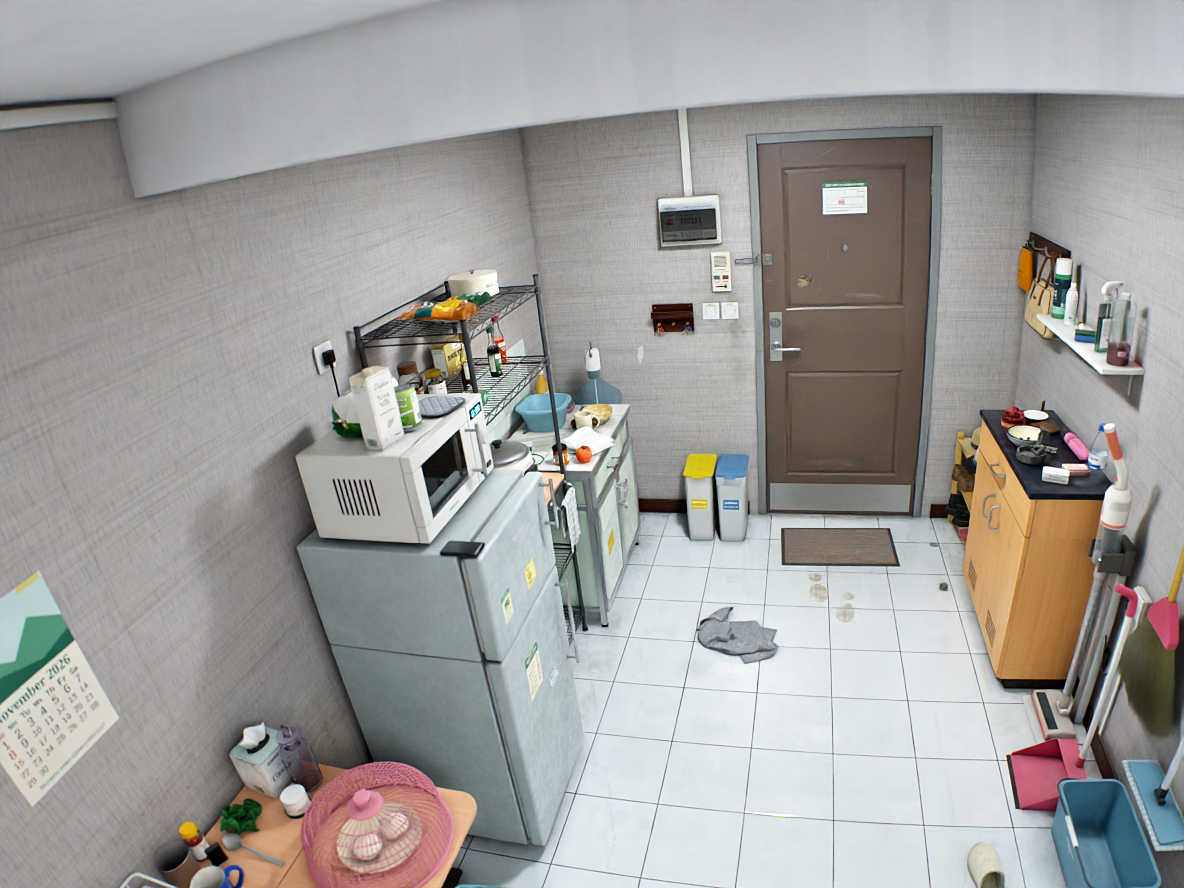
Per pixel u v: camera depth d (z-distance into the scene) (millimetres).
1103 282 2326
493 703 1993
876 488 3894
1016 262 3206
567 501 2889
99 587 1333
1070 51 891
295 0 909
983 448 2937
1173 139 1718
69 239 1242
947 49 941
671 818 2329
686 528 4083
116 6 726
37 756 1161
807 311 3582
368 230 2280
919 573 3419
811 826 2223
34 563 1188
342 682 2163
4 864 1062
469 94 1145
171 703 1506
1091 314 2455
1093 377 2458
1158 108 1779
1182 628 1750
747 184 3387
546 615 2234
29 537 1179
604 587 3245
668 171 3453
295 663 1947
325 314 2078
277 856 1492
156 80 1248
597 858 2214
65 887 1180
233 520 1723
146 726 1431
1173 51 845
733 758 2538
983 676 2720
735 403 3891
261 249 1796
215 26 951
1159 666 1762
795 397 3793
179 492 1552
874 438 3776
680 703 2832
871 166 3210
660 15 1022
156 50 1005
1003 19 900
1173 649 1725
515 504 2009
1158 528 1935
